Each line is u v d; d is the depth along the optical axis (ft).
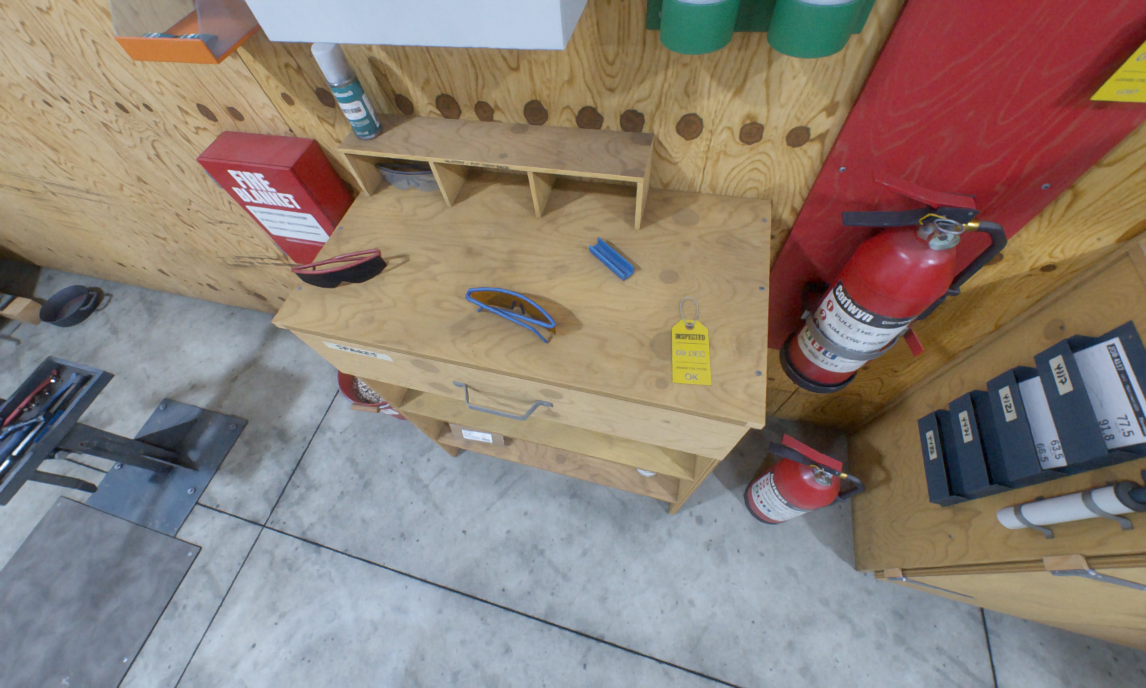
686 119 2.137
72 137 3.713
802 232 2.481
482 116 2.436
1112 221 2.011
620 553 4.228
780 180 2.284
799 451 3.066
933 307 2.337
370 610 4.197
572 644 3.894
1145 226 1.991
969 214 1.816
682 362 1.940
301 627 4.183
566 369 1.986
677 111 2.115
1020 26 1.496
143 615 4.358
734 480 4.464
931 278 2.016
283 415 5.396
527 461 4.134
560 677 3.782
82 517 4.954
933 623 3.710
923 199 1.833
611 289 2.193
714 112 2.071
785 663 3.674
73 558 4.725
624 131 2.282
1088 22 1.444
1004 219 2.098
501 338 2.109
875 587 3.881
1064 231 2.111
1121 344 2.036
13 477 3.303
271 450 5.169
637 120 2.210
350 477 4.899
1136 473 1.892
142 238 5.148
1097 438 1.975
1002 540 2.495
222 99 2.859
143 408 5.662
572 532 4.369
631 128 2.257
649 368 1.946
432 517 4.584
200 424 5.422
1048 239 2.168
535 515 4.488
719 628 3.844
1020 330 2.624
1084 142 1.738
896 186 1.823
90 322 6.556
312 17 1.702
